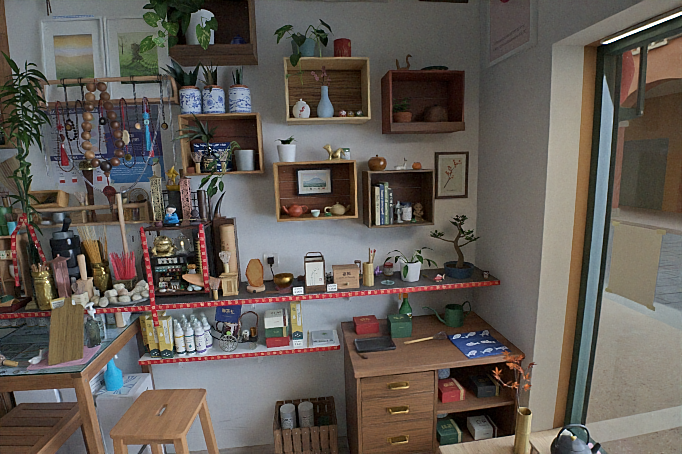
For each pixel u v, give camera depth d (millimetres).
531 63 1546
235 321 1932
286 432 1934
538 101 1521
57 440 1474
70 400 1757
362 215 2067
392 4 1884
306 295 1797
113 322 1833
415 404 1713
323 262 1802
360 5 1866
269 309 2098
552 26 1395
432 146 2046
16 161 1790
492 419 2021
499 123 1839
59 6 1690
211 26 1616
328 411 2221
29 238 1722
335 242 2075
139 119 1832
